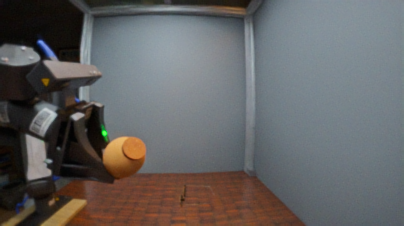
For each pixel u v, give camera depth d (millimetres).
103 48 773
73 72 168
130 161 189
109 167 185
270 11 607
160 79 801
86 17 726
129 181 706
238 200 563
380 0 201
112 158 183
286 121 535
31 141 353
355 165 272
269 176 641
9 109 155
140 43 787
